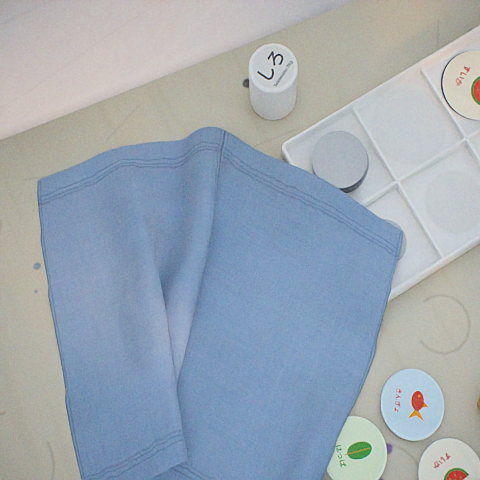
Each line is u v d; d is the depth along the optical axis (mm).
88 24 119
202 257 1188
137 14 122
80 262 1214
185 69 1301
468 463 1123
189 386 1163
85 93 126
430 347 1175
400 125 1266
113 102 1288
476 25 1315
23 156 1265
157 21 124
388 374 1166
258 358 1172
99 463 1135
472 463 1123
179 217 1231
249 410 1152
